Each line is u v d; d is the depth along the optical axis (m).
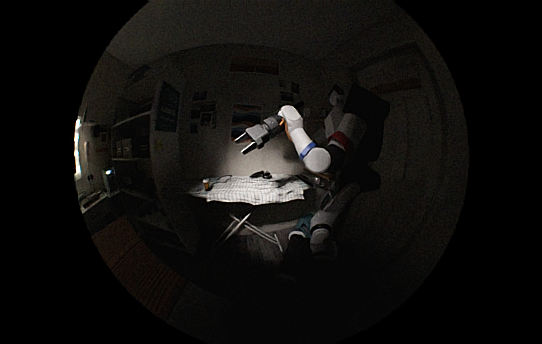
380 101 0.162
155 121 0.361
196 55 0.556
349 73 0.577
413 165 0.224
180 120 0.675
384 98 0.389
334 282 0.302
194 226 0.761
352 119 0.225
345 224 0.764
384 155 0.476
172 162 0.599
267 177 0.810
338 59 0.630
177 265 0.304
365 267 0.296
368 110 0.194
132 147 0.287
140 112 0.285
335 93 0.385
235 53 0.689
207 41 0.500
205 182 0.514
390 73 0.238
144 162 0.562
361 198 0.658
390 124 0.397
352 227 0.670
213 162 0.832
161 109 0.389
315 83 0.993
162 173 0.460
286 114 0.381
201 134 0.764
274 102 0.903
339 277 0.335
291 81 0.910
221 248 0.741
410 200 0.202
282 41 0.662
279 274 0.430
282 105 0.929
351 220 0.706
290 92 0.929
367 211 0.563
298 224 1.136
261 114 0.882
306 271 0.435
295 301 0.208
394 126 0.368
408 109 0.214
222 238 0.891
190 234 0.628
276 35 0.574
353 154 0.241
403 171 0.304
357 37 0.274
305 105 0.997
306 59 0.910
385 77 0.304
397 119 0.327
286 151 1.012
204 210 0.857
